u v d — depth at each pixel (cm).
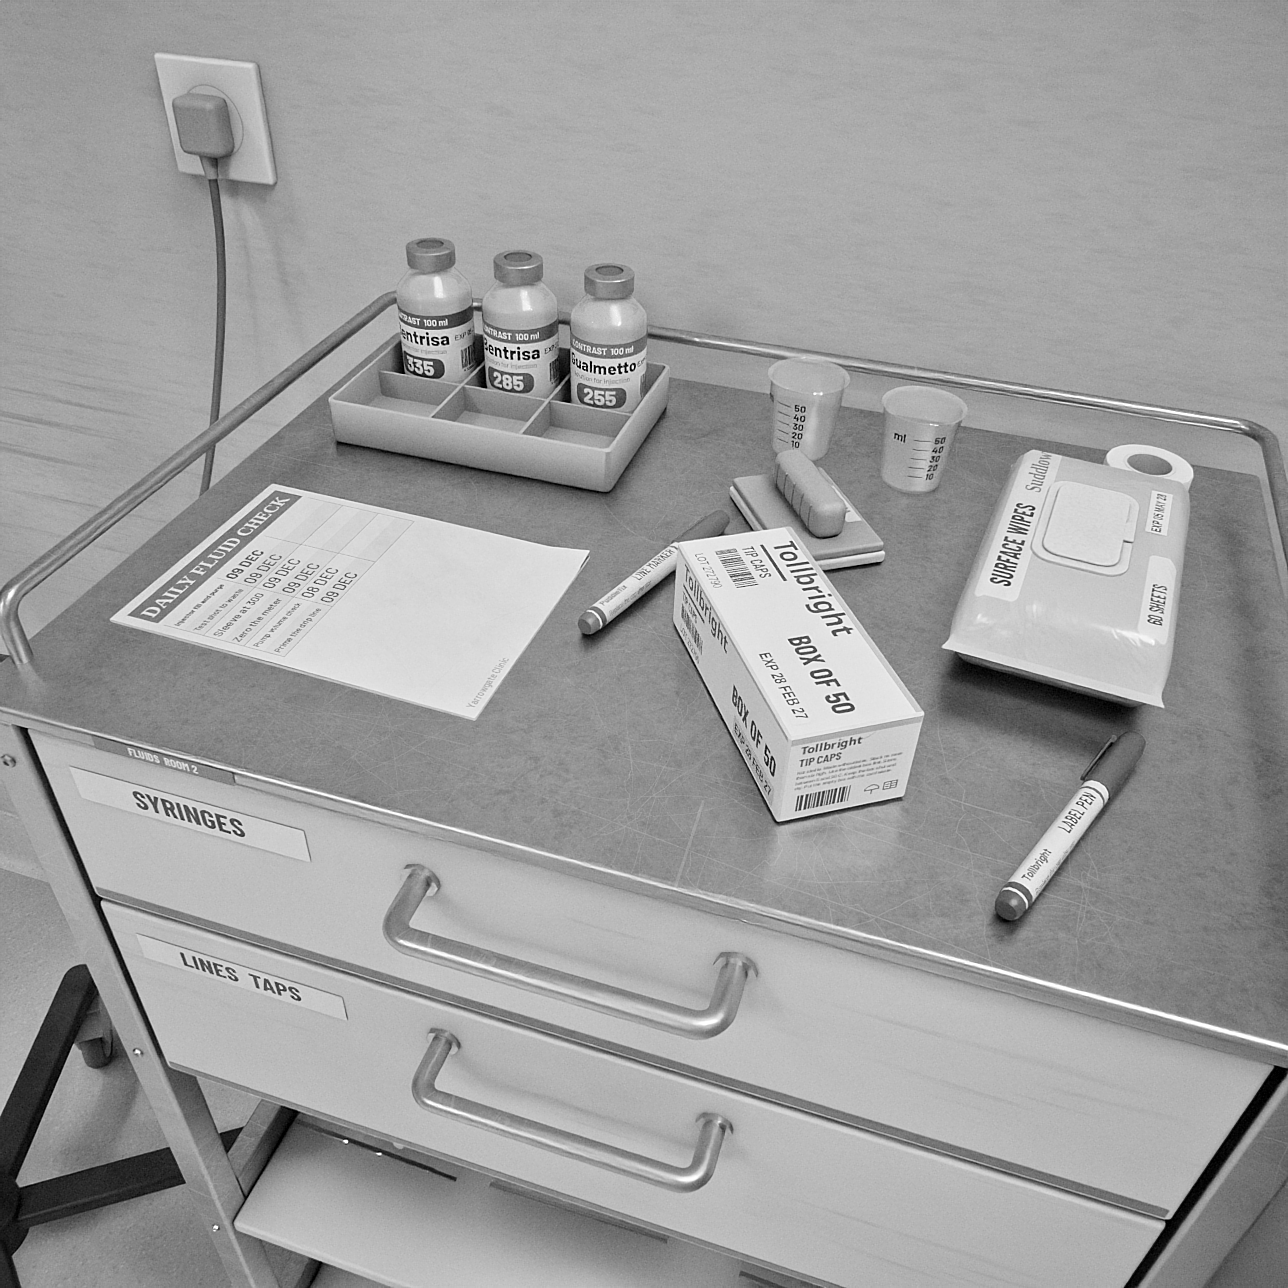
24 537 122.5
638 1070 57.3
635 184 79.8
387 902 55.2
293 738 53.6
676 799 51.2
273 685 56.4
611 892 49.4
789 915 46.4
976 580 57.4
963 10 67.6
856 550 65.0
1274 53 64.3
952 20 68.1
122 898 62.9
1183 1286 53.6
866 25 69.6
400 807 50.4
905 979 46.9
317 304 93.6
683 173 78.3
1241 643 61.1
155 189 91.8
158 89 86.5
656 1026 47.4
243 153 86.5
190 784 54.3
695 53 73.5
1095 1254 54.7
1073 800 50.2
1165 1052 44.8
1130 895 47.6
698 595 56.0
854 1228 60.1
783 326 82.6
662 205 80.1
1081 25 66.3
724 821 50.2
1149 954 45.4
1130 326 75.3
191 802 55.1
